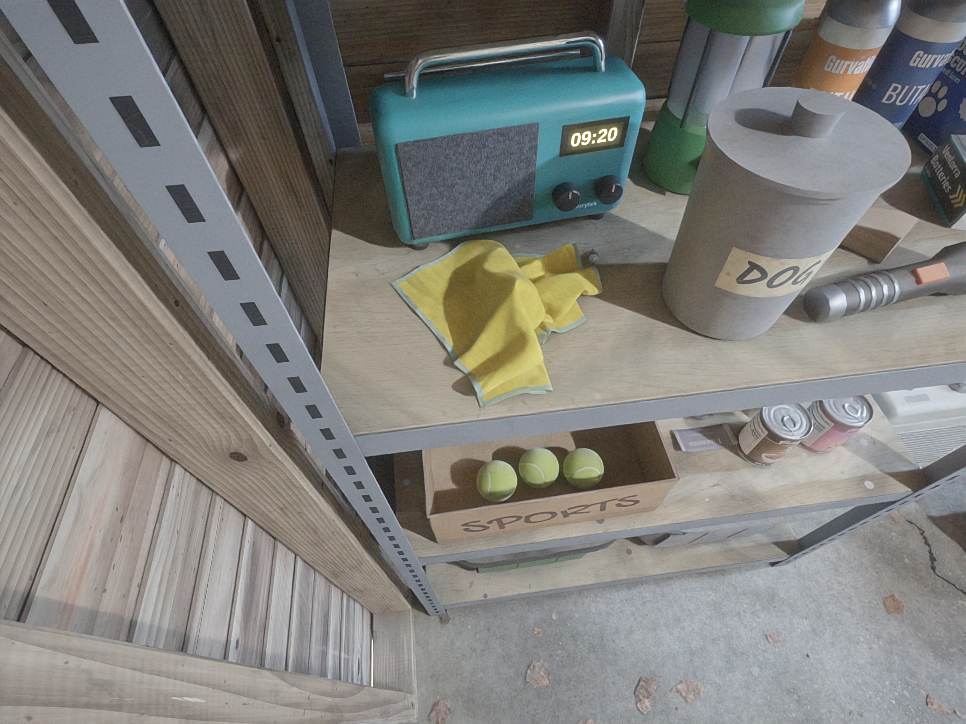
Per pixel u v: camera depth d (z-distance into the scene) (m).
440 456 0.869
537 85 0.454
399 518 0.812
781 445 0.784
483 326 0.473
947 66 0.608
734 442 0.867
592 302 0.509
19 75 0.215
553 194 0.515
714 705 1.094
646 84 0.773
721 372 0.457
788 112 0.377
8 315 0.284
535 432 0.465
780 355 0.467
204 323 0.351
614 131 0.476
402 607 1.141
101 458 0.363
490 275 0.485
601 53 0.452
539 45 0.434
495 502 0.820
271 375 0.337
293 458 0.499
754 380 0.452
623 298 0.511
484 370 0.451
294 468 0.498
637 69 0.751
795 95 0.393
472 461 0.862
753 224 0.367
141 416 0.383
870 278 0.475
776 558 1.173
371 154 0.664
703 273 0.429
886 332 0.481
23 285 0.268
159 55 0.517
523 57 0.473
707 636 1.170
